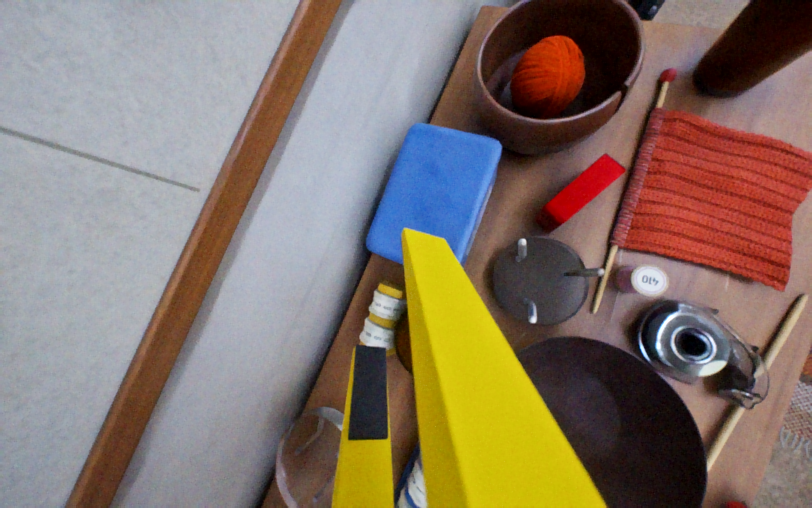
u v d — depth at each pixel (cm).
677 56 29.7
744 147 26.0
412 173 28.4
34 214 9.3
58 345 11.2
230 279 19.7
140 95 10.6
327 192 25.9
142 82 10.5
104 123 10.0
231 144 14.5
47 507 13.0
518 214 31.8
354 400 8.5
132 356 14.0
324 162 24.0
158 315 14.1
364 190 31.9
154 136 11.4
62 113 9.0
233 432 26.8
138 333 13.8
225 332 21.2
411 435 31.1
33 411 11.2
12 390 10.4
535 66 25.4
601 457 25.7
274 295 24.7
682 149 27.6
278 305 25.7
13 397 10.5
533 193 31.7
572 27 28.5
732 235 25.0
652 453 23.3
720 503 23.1
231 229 15.9
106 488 14.9
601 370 26.1
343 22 20.1
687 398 24.8
